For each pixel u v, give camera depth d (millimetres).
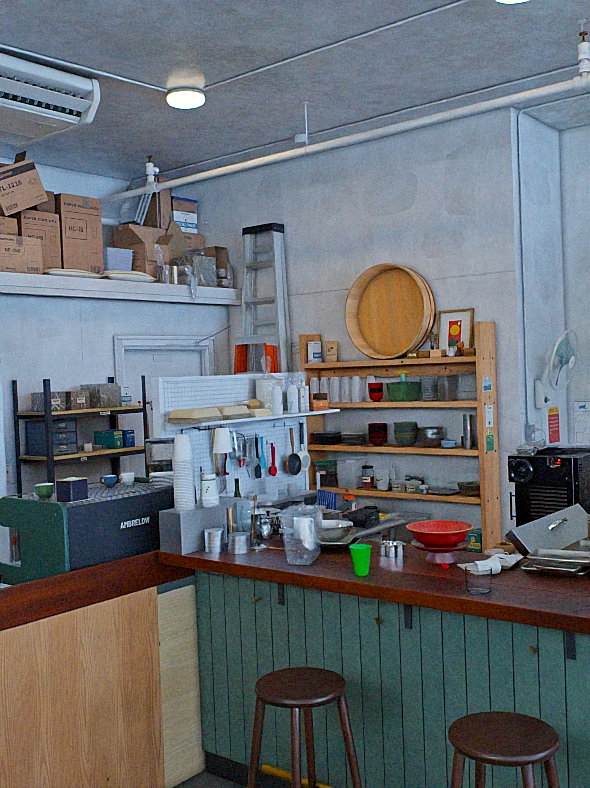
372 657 3305
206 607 3875
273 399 5015
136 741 3637
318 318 6887
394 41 4541
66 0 3899
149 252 6814
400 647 3224
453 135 6057
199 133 6130
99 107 5449
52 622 3321
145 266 6798
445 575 3119
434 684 3135
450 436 6176
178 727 3826
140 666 3660
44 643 3292
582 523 3888
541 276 6138
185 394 4806
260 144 6489
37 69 4595
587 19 4346
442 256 6153
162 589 3765
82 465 6293
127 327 6641
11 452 5838
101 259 6593
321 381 6874
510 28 4425
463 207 6031
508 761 2314
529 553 3414
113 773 3539
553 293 6303
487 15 4249
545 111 5917
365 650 3325
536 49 4737
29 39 4327
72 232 6385
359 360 6652
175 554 3670
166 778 3767
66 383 6194
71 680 3385
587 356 6374
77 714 3405
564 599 2745
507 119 5796
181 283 6940
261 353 7290
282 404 5038
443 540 3251
